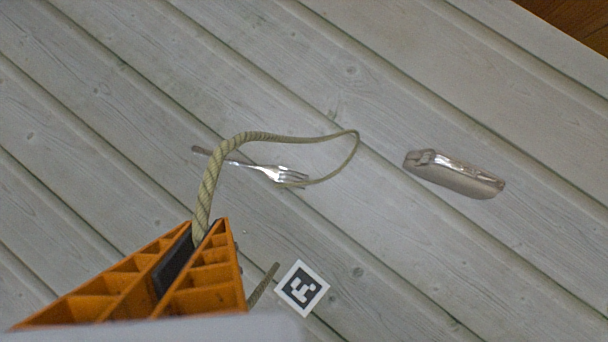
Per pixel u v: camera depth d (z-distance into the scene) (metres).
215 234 0.095
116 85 0.483
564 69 0.411
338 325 0.419
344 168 0.434
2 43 0.511
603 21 0.604
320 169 0.437
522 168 0.408
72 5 0.502
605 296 0.386
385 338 0.411
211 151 0.453
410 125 0.428
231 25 0.469
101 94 0.484
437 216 0.415
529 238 0.401
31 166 0.488
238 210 0.446
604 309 0.385
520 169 0.408
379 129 0.432
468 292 0.404
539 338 0.391
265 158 0.447
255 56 0.461
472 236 0.408
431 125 0.425
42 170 0.486
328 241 0.429
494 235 0.406
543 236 0.399
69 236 0.472
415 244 0.416
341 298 0.421
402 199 0.422
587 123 0.403
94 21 0.495
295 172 0.434
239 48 0.465
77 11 0.500
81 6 0.500
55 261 0.472
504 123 0.415
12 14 0.514
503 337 0.395
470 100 0.422
